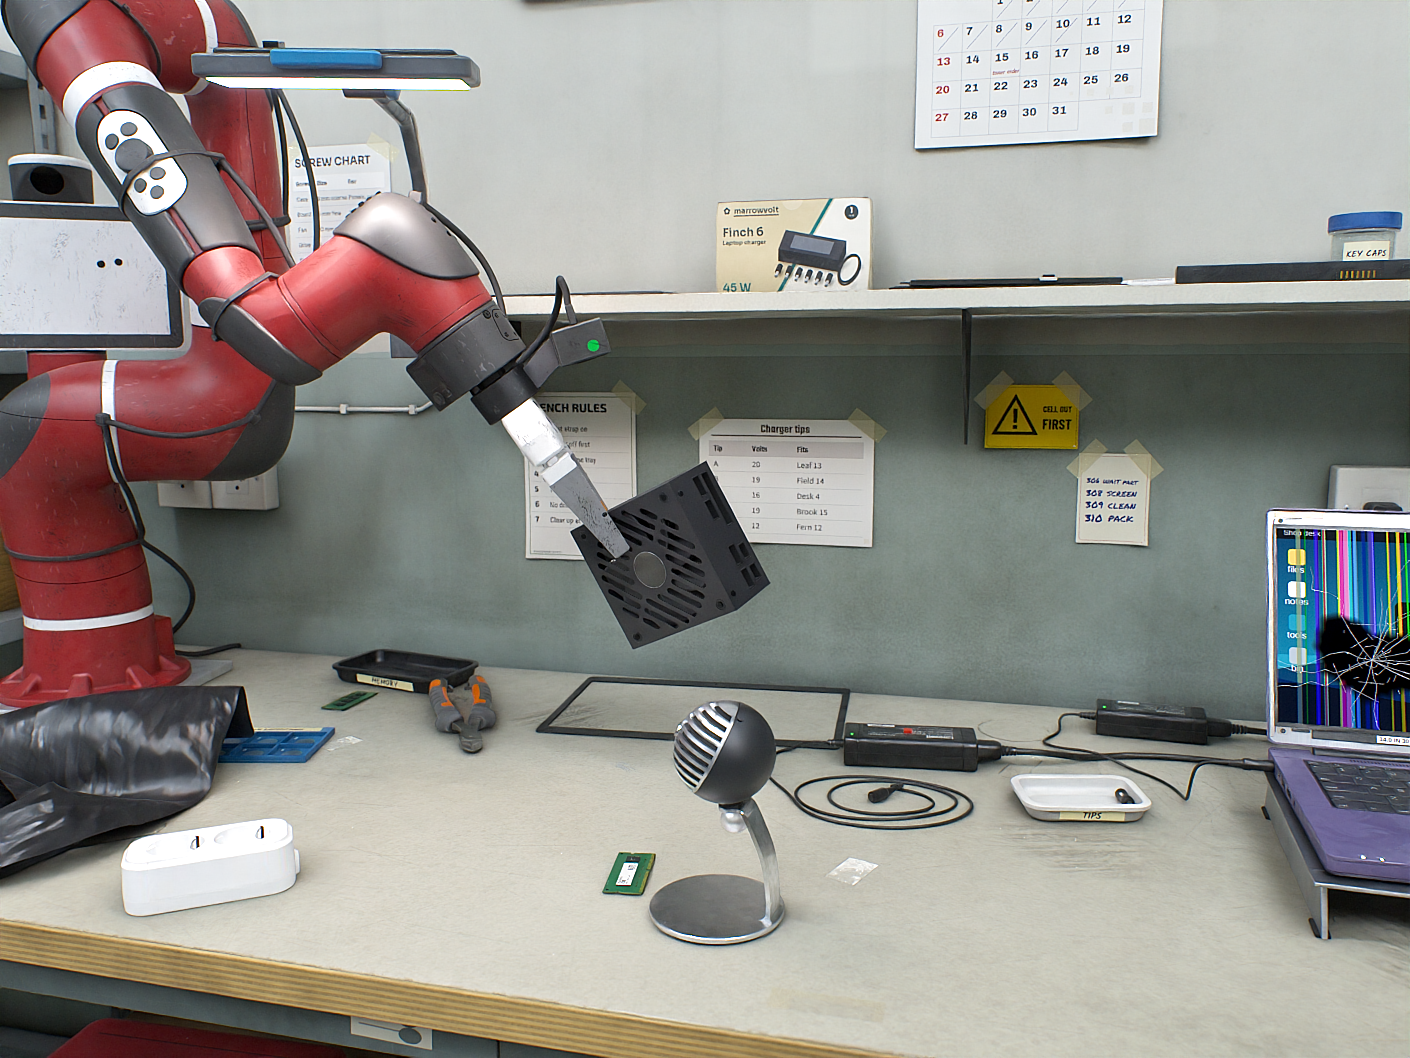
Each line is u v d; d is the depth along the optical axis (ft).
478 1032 2.343
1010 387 4.119
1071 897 2.732
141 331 4.249
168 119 3.268
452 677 4.411
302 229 4.758
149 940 2.553
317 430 4.885
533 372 3.271
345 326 3.111
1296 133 3.772
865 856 2.960
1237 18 3.768
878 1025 2.215
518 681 4.567
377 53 2.747
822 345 4.275
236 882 2.725
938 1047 2.143
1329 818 2.705
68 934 2.592
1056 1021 2.225
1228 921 2.613
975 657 4.297
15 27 3.343
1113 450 4.063
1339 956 2.459
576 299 3.720
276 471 4.954
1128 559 4.104
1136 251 3.949
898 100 4.080
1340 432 3.867
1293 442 3.909
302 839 3.081
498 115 4.473
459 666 4.627
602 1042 2.271
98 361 4.027
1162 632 4.110
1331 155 3.755
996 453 4.169
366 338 3.198
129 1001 2.732
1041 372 4.088
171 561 4.468
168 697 3.546
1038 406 4.103
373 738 3.893
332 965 2.442
